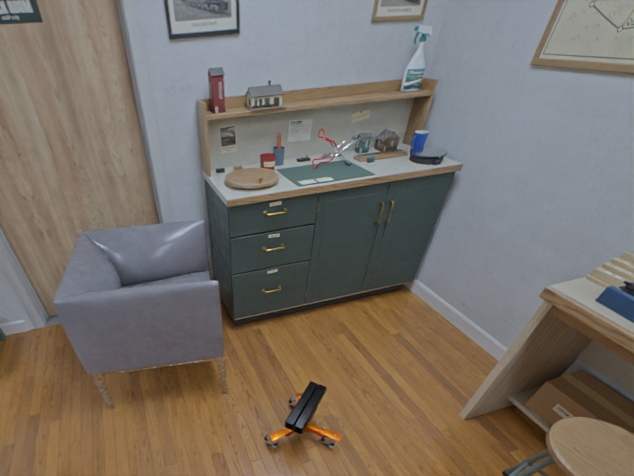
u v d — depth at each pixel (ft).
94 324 4.826
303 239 6.504
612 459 3.428
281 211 5.991
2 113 5.628
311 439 5.653
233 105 6.088
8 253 6.920
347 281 7.542
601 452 3.485
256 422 5.938
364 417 5.912
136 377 6.819
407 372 6.597
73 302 4.562
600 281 3.905
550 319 4.287
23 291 7.377
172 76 5.647
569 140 4.876
